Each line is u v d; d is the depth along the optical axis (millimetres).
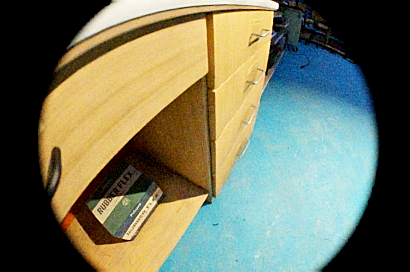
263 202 807
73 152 98
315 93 1512
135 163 795
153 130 524
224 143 488
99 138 119
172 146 533
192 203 652
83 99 93
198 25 171
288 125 1183
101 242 514
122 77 118
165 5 97
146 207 561
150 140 610
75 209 603
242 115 571
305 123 1194
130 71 122
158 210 632
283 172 918
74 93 83
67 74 72
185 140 452
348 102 1432
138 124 158
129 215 475
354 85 1788
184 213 623
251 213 773
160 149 620
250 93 562
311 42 3064
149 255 503
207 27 198
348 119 1227
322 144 1041
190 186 705
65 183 95
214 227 737
